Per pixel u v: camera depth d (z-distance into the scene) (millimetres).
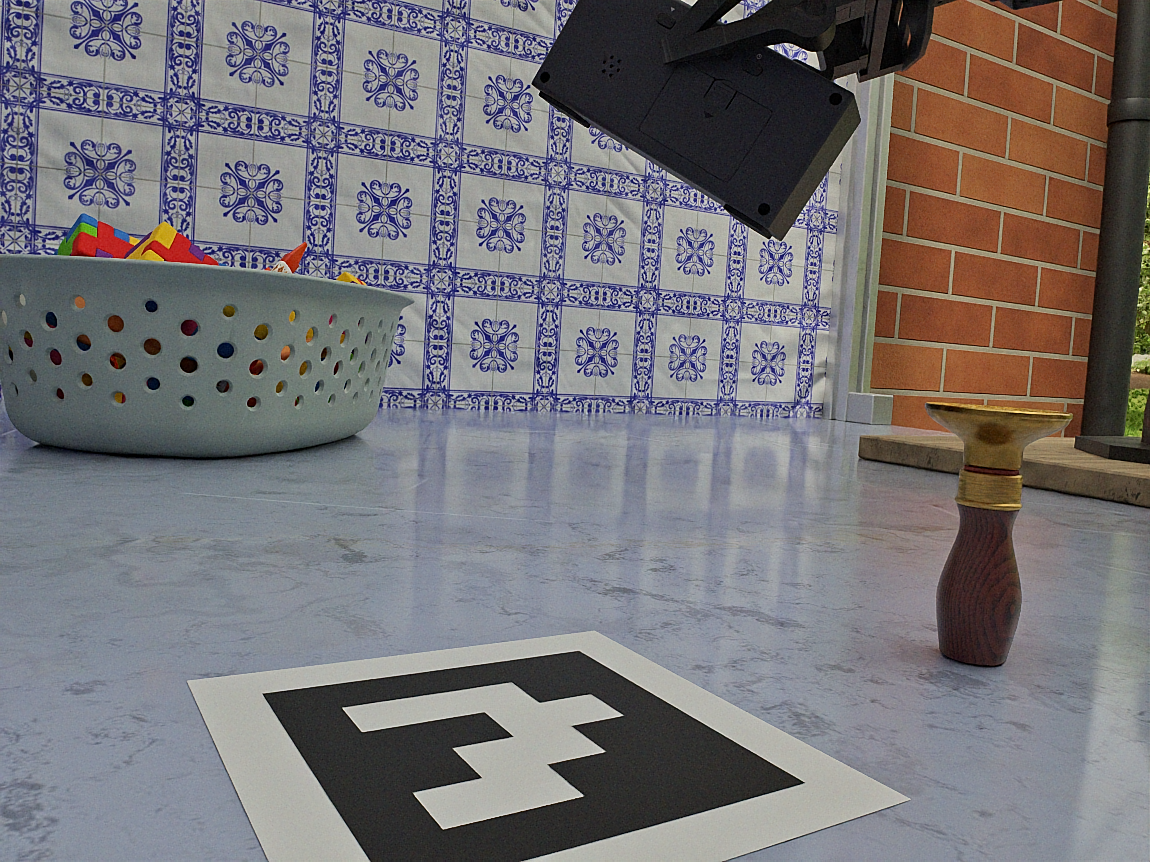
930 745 150
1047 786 136
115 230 440
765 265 1066
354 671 168
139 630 182
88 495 323
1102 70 1523
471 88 869
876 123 1091
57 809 112
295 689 157
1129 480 475
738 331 1056
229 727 140
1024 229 1452
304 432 472
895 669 188
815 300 1110
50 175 704
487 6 868
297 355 448
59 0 695
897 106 1280
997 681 183
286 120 788
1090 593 266
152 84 734
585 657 183
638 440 677
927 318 1353
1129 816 127
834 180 1107
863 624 220
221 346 422
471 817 118
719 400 1052
